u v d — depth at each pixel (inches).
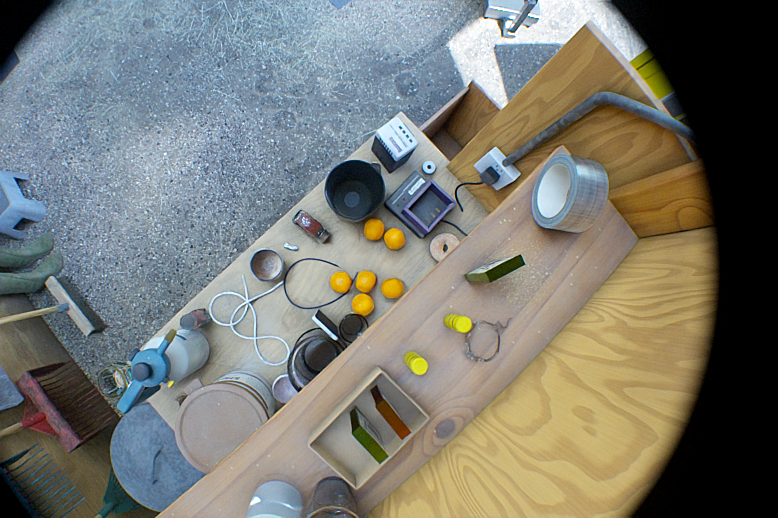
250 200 71.89
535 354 19.82
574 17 74.16
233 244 71.49
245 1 73.87
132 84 72.98
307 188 72.03
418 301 19.94
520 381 19.17
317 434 18.28
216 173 72.12
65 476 43.58
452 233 37.54
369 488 19.47
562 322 19.91
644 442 10.11
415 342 19.84
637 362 13.29
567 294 19.98
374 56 73.27
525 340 19.86
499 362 19.80
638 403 11.67
